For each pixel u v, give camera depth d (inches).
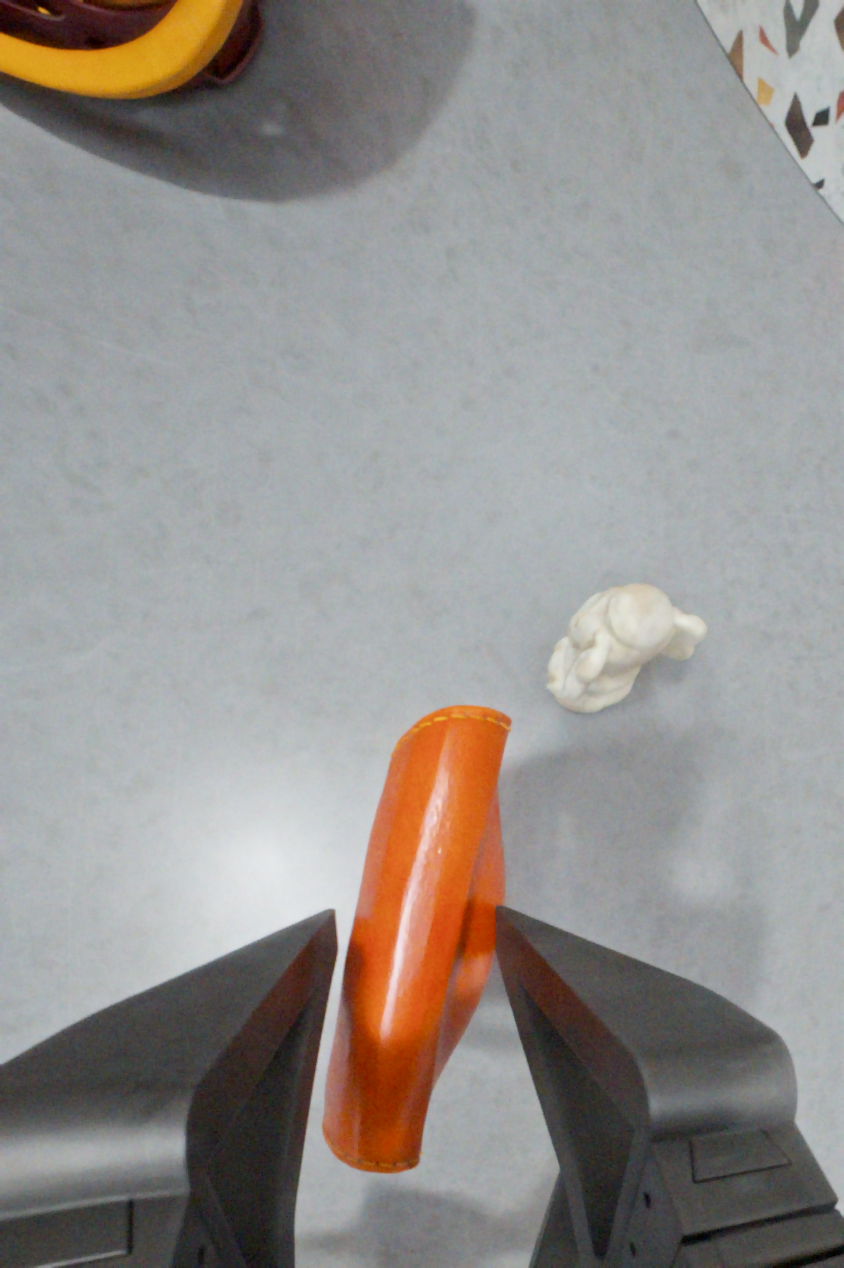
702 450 11.32
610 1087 3.33
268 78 8.29
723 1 10.27
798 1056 13.45
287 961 3.66
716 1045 3.19
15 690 7.77
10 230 7.51
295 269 8.50
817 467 12.28
